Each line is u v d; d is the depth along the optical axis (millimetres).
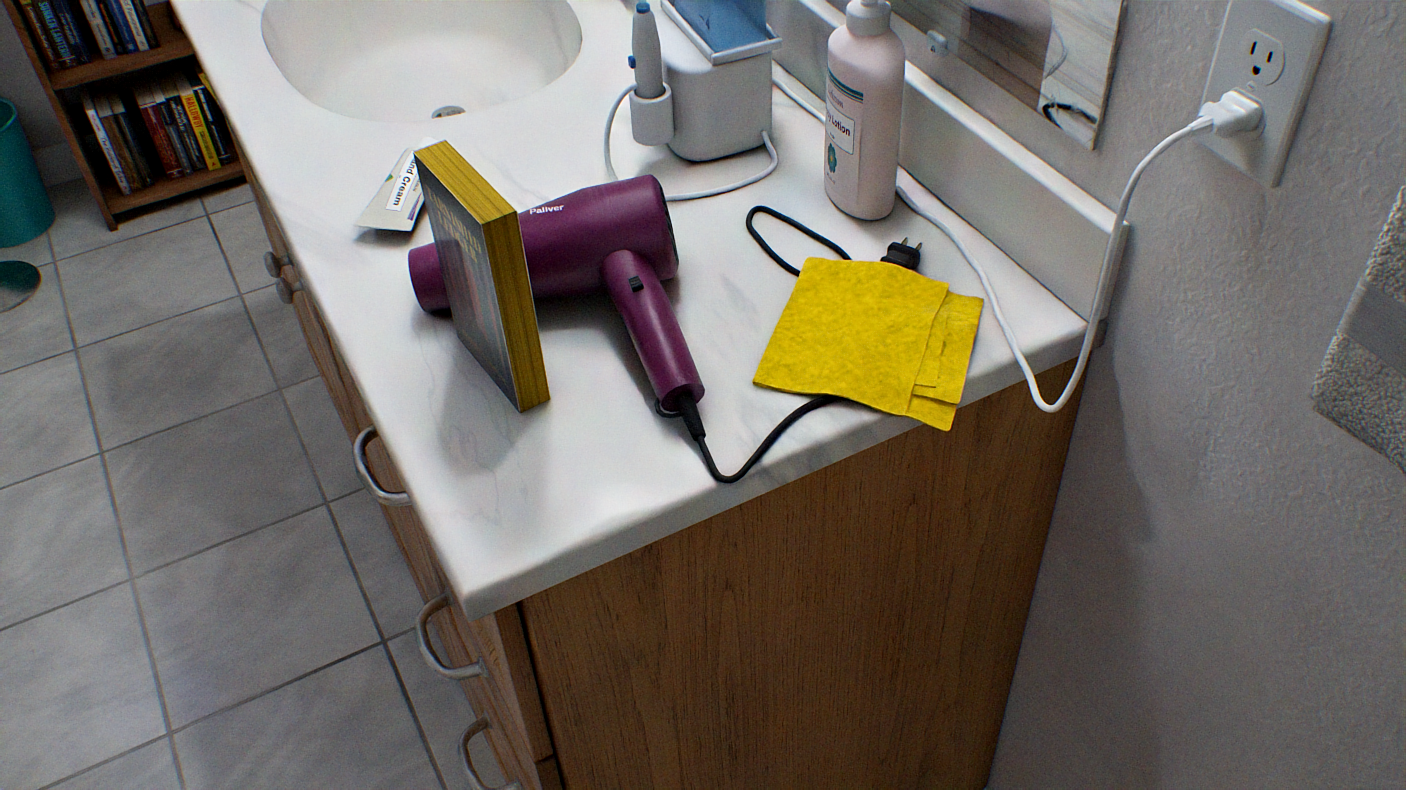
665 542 868
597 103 1212
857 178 1027
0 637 1804
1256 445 861
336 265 1041
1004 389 957
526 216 954
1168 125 826
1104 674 1152
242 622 1805
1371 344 626
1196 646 1008
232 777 1625
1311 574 858
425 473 864
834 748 1210
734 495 859
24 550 1922
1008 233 997
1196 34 776
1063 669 1218
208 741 1665
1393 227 590
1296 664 906
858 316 946
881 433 899
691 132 1103
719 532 892
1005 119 982
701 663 992
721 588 938
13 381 2208
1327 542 833
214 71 1290
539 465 865
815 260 989
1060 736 1274
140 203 2524
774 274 1008
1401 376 617
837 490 932
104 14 2309
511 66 1540
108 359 2240
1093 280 921
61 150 2626
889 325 939
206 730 1677
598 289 963
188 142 2537
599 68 1261
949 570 1097
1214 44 766
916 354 919
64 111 2362
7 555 1916
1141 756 1146
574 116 1196
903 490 977
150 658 1766
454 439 887
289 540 1914
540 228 943
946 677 1234
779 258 1014
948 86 1036
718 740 1085
